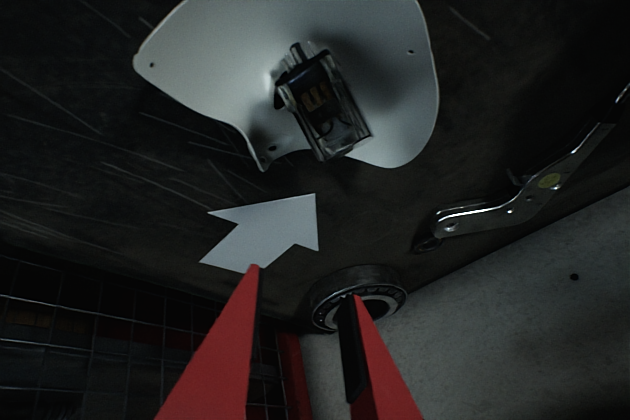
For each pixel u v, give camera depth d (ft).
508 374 1.601
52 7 0.741
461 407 1.661
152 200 1.133
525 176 1.311
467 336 1.741
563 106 1.164
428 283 1.868
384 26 0.779
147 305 3.328
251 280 0.396
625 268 1.504
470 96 1.068
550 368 1.528
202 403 0.281
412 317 1.922
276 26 0.813
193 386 0.288
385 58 0.858
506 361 1.621
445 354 1.770
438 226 1.401
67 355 1.435
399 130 0.991
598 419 1.403
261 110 0.890
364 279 1.576
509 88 1.074
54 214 1.108
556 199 1.521
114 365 1.567
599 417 1.403
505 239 1.683
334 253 1.523
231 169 1.099
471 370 1.685
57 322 3.595
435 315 1.858
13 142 0.926
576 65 1.063
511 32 0.951
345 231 1.426
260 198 1.209
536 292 1.644
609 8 0.958
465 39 0.939
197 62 0.776
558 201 1.536
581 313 1.532
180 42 0.724
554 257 1.651
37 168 0.988
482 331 1.712
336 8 0.765
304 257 1.504
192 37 0.738
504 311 1.689
